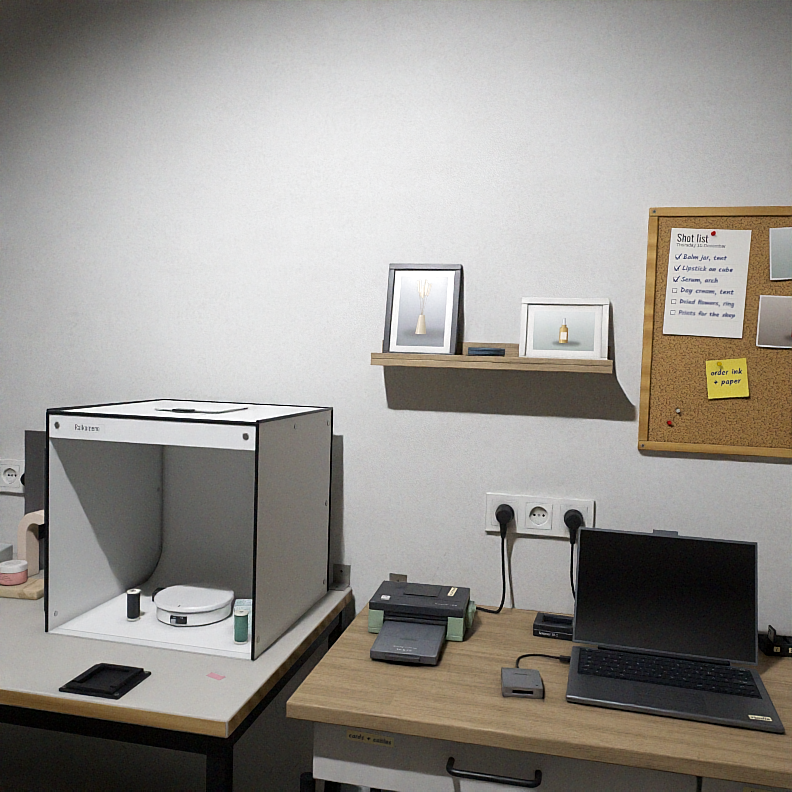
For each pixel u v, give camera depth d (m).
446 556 1.644
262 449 1.267
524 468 1.598
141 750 1.831
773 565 1.500
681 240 1.497
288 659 1.293
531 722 1.105
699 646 1.319
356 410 1.672
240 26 1.687
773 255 1.461
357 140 1.642
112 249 1.783
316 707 1.136
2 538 1.888
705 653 1.314
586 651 1.341
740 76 1.470
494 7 1.565
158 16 1.729
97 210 1.786
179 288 1.750
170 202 1.745
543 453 1.588
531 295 1.577
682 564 1.361
